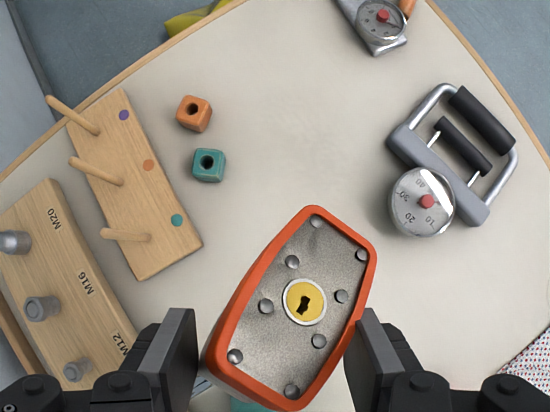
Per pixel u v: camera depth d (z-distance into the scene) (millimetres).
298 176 408
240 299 97
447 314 392
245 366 91
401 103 416
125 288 397
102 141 392
